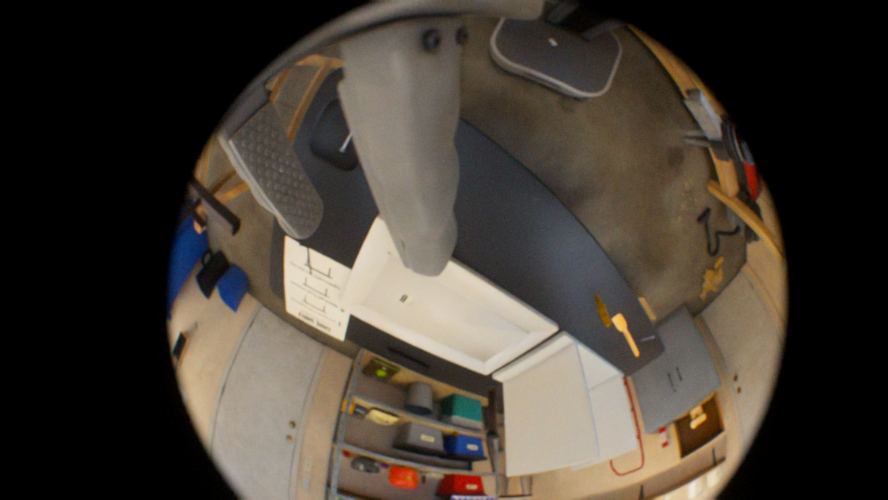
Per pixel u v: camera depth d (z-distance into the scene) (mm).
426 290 449
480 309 483
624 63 448
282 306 1600
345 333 580
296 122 501
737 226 703
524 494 1773
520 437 530
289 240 374
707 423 988
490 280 453
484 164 306
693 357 1233
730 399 879
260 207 952
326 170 290
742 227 647
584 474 1845
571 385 500
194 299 821
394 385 2243
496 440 2085
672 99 490
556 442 441
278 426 1145
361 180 313
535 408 548
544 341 584
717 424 871
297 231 82
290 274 436
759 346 725
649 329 566
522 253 411
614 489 1437
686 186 850
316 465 1184
